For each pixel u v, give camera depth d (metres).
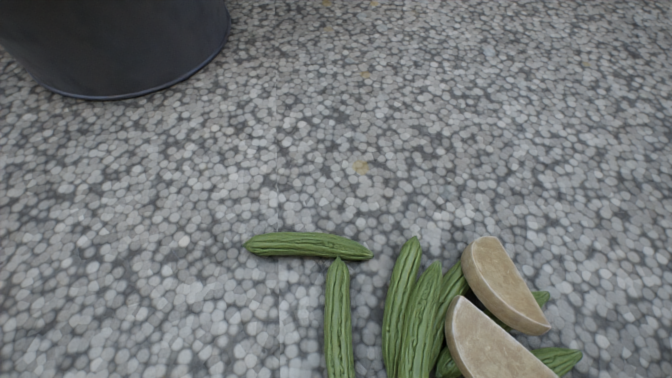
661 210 0.478
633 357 0.375
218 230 0.453
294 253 0.415
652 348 0.380
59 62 0.506
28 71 0.608
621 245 0.448
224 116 0.567
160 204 0.473
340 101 0.589
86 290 0.407
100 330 0.383
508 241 0.449
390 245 0.444
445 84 0.618
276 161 0.517
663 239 0.453
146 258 0.430
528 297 0.348
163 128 0.551
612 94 0.608
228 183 0.494
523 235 0.454
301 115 0.570
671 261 0.437
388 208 0.474
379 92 0.603
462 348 0.323
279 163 0.515
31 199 0.475
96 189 0.485
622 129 0.562
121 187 0.488
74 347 0.374
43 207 0.468
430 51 0.670
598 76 0.634
